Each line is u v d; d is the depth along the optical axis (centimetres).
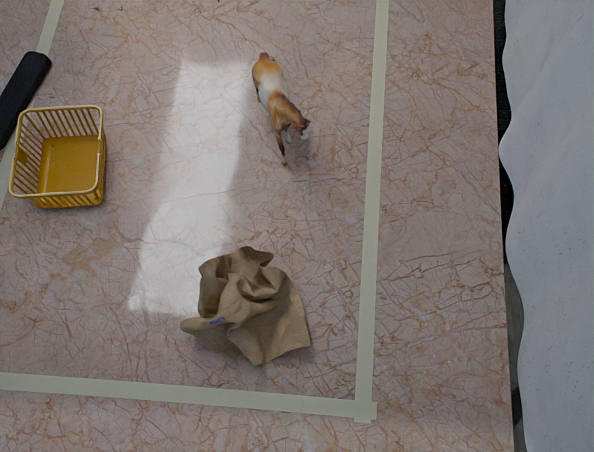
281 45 122.8
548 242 87.5
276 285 96.4
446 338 98.1
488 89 117.5
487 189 108.8
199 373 96.4
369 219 106.8
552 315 85.7
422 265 103.2
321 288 101.8
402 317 99.6
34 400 95.3
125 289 102.3
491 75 118.8
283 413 93.8
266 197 108.9
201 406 94.4
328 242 105.2
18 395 95.7
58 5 127.7
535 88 94.7
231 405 94.3
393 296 101.0
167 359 97.4
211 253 104.7
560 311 82.8
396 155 112.0
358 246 104.8
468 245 104.5
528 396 91.0
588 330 72.2
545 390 84.6
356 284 102.0
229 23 125.2
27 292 102.4
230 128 115.0
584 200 76.2
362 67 120.2
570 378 76.7
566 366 77.9
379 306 100.4
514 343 185.6
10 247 105.8
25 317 100.7
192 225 106.9
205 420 93.6
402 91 117.7
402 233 105.6
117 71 120.7
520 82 110.2
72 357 97.9
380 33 123.5
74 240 106.1
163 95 118.3
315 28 124.4
